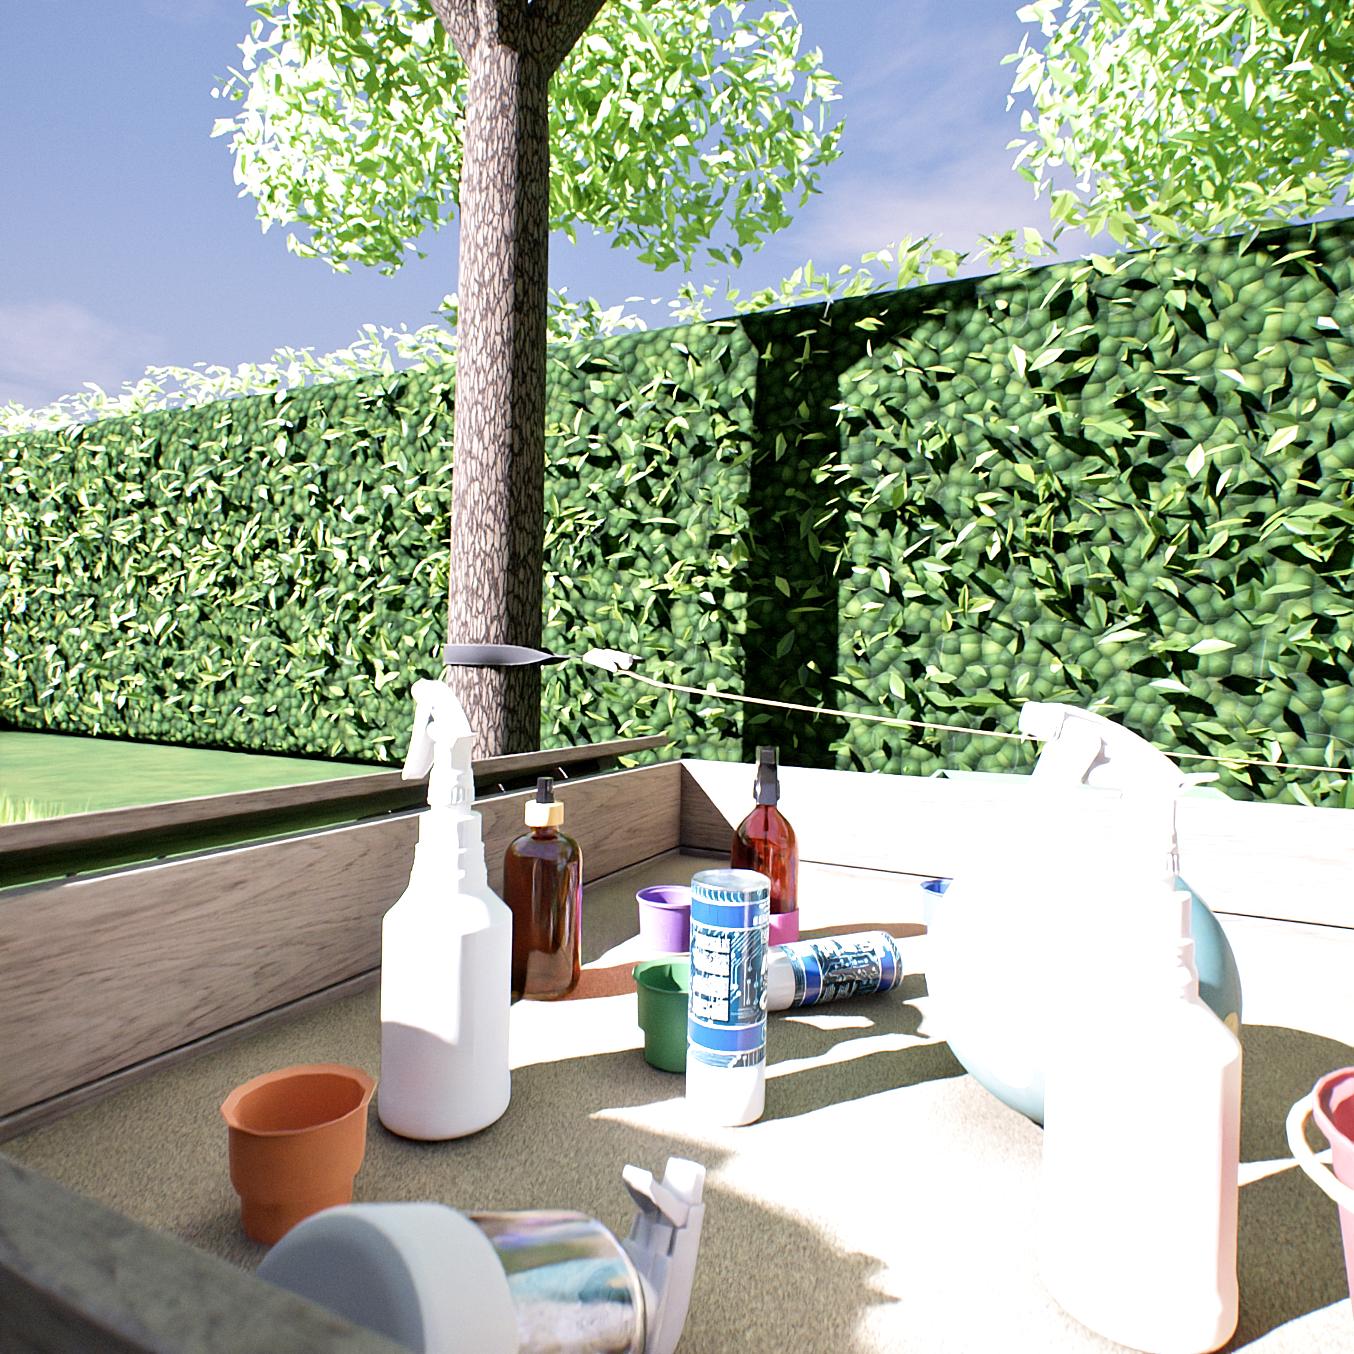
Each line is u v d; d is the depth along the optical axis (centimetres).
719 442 280.4
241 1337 20.2
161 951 64.4
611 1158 55.0
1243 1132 59.9
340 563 344.4
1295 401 213.6
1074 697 234.7
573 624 303.9
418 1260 24.5
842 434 262.9
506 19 218.6
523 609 224.0
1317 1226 50.0
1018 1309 43.2
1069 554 235.5
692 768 143.1
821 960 79.8
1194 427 223.0
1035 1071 54.1
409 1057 56.6
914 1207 50.8
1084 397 234.1
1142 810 43.0
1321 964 96.3
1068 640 235.4
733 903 59.5
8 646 455.3
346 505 351.1
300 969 75.7
